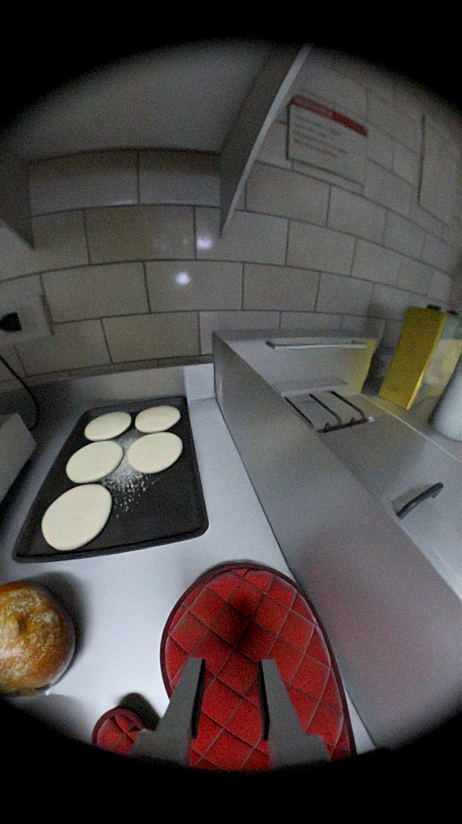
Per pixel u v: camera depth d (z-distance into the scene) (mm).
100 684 86
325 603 124
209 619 125
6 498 212
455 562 159
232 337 357
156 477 275
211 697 81
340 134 262
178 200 286
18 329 277
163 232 309
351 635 95
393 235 424
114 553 169
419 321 385
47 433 344
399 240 435
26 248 241
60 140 149
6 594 93
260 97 113
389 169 323
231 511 237
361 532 90
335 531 110
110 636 119
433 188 359
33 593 108
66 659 87
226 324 436
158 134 192
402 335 429
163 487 261
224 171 251
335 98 214
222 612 130
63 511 203
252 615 129
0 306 255
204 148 238
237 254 367
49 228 241
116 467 278
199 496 234
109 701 77
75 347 359
